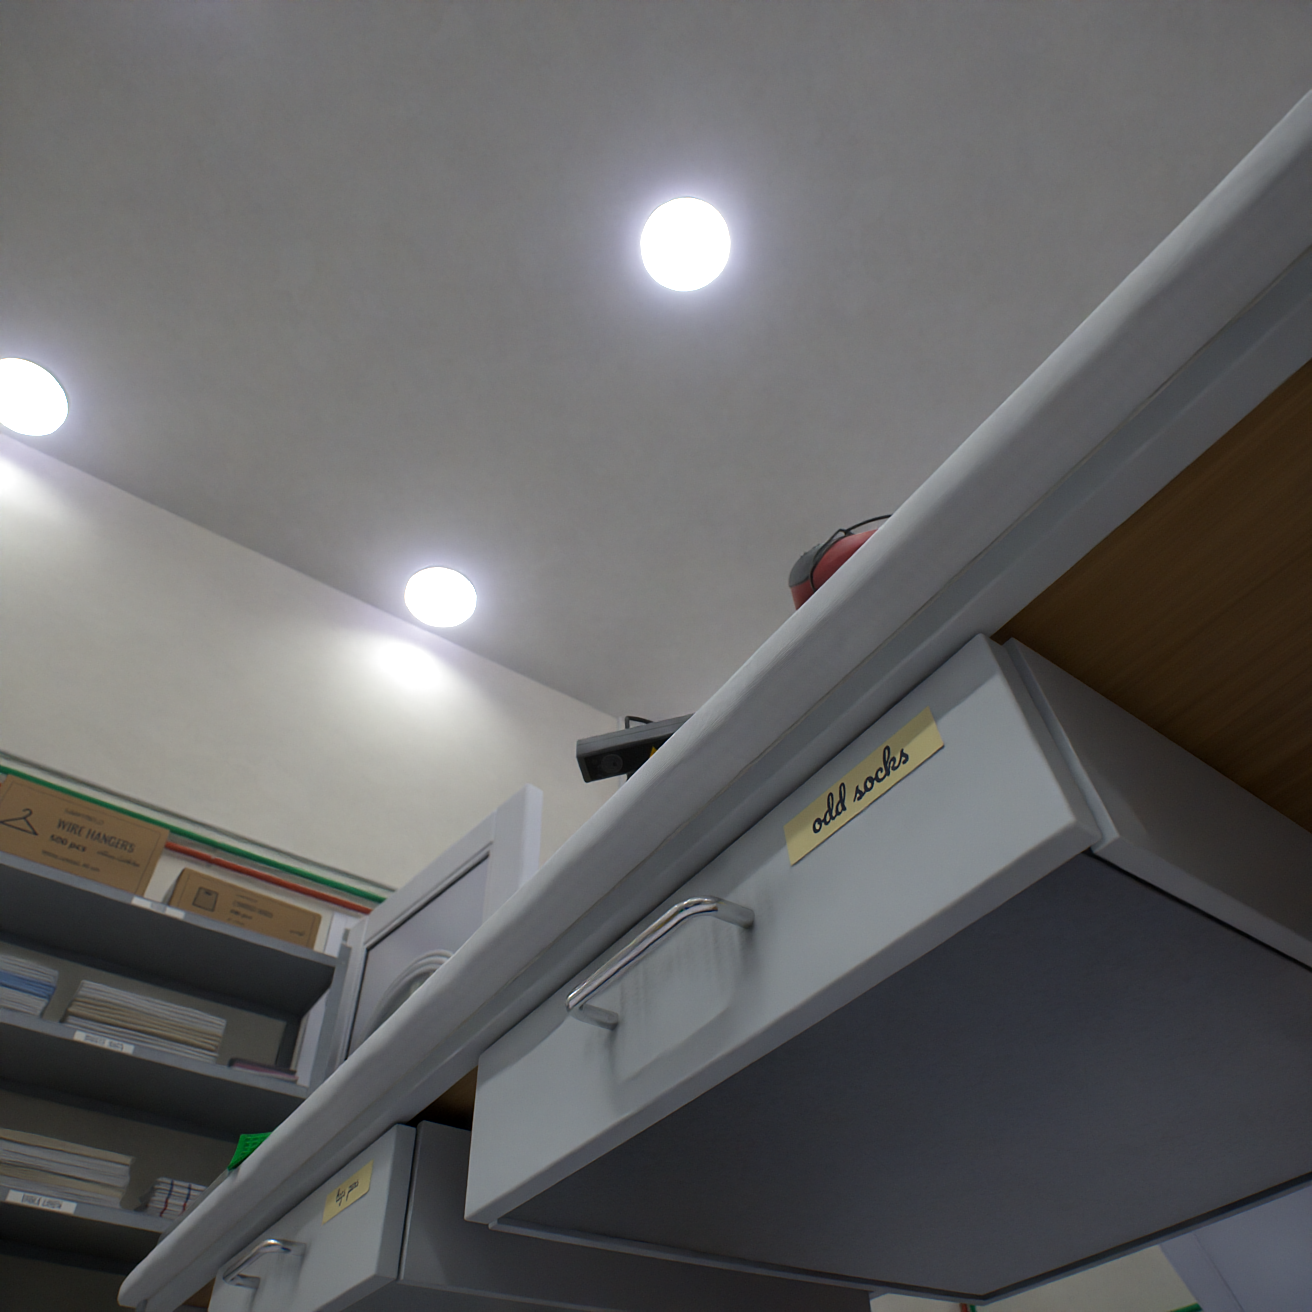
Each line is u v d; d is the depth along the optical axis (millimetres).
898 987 388
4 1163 1764
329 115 2846
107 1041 2008
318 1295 687
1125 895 350
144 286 3164
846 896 396
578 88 2830
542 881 564
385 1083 712
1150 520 394
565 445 3649
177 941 2404
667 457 3702
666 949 495
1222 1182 582
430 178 2985
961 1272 683
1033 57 2807
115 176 2925
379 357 3379
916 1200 567
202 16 2648
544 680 4465
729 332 3372
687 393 3524
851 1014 401
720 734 472
